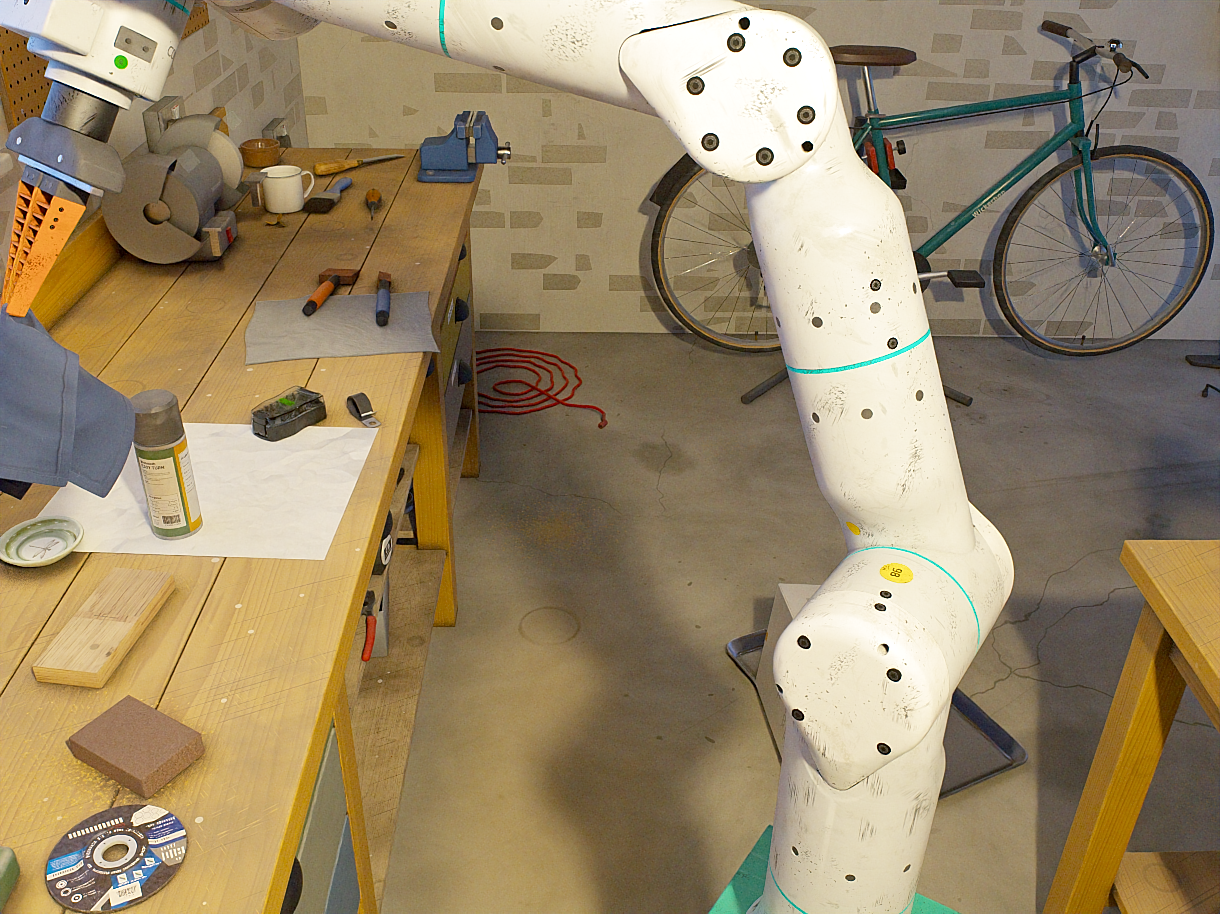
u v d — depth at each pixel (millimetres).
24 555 1311
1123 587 2821
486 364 3834
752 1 3518
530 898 2000
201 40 2666
